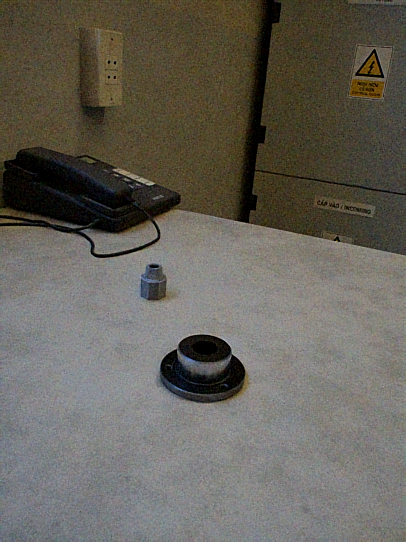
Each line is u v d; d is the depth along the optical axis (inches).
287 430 12.06
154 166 43.39
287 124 61.20
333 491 10.36
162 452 11.02
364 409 13.10
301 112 60.00
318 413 12.79
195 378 13.12
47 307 17.01
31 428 11.38
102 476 10.23
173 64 42.34
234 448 11.33
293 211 64.67
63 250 22.22
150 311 17.38
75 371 13.63
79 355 14.40
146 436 11.46
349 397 13.55
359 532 9.44
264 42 62.95
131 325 16.33
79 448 10.92
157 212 28.28
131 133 38.67
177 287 19.49
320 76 57.72
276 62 59.26
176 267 21.46
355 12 53.98
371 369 15.00
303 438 11.84
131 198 25.20
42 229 24.70
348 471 10.93
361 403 13.34
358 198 60.60
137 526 9.17
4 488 9.73
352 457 11.36
